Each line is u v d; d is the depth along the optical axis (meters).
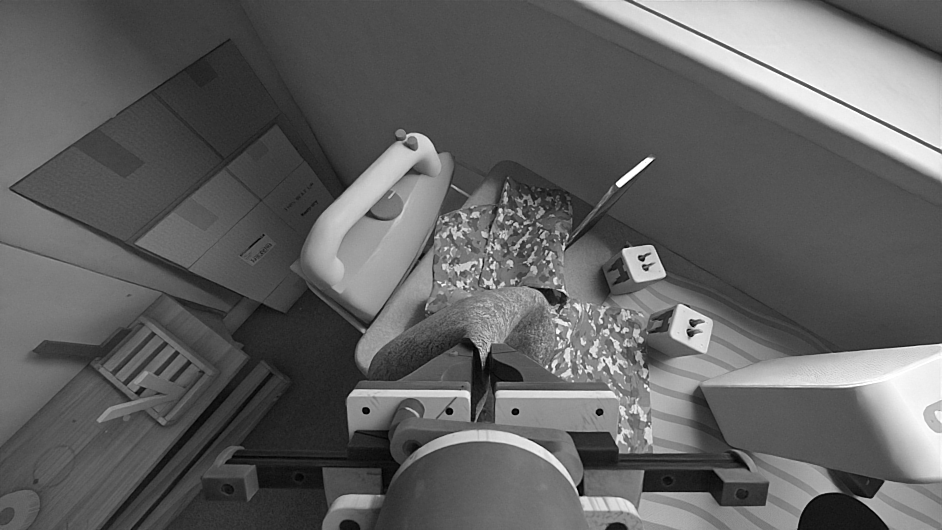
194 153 0.722
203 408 0.756
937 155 0.264
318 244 0.298
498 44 0.418
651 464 0.101
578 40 0.360
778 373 0.326
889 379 0.228
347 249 0.360
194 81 0.660
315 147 1.064
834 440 0.251
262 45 0.747
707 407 0.386
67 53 0.499
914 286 0.369
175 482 0.987
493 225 0.441
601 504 0.084
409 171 0.405
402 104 0.637
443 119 0.604
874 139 0.264
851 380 0.244
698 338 0.358
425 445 0.084
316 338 1.204
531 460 0.077
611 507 0.084
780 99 0.275
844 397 0.239
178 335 0.802
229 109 0.740
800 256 0.421
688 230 0.492
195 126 0.699
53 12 0.465
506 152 0.581
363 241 0.366
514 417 0.108
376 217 0.374
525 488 0.068
